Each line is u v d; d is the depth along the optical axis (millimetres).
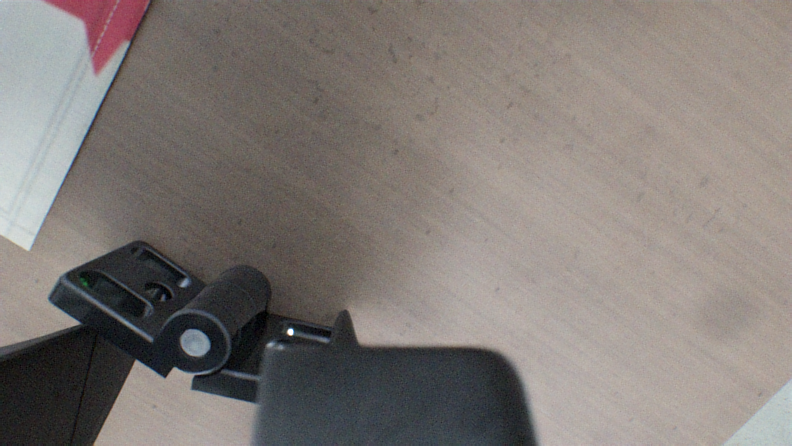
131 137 151
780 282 155
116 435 180
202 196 155
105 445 181
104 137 152
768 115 142
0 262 164
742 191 148
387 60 143
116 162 154
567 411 170
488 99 144
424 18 139
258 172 153
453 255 157
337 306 163
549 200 151
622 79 141
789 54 138
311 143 150
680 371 164
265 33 142
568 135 146
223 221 157
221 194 155
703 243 152
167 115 149
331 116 147
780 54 138
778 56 138
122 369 138
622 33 138
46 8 142
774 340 160
